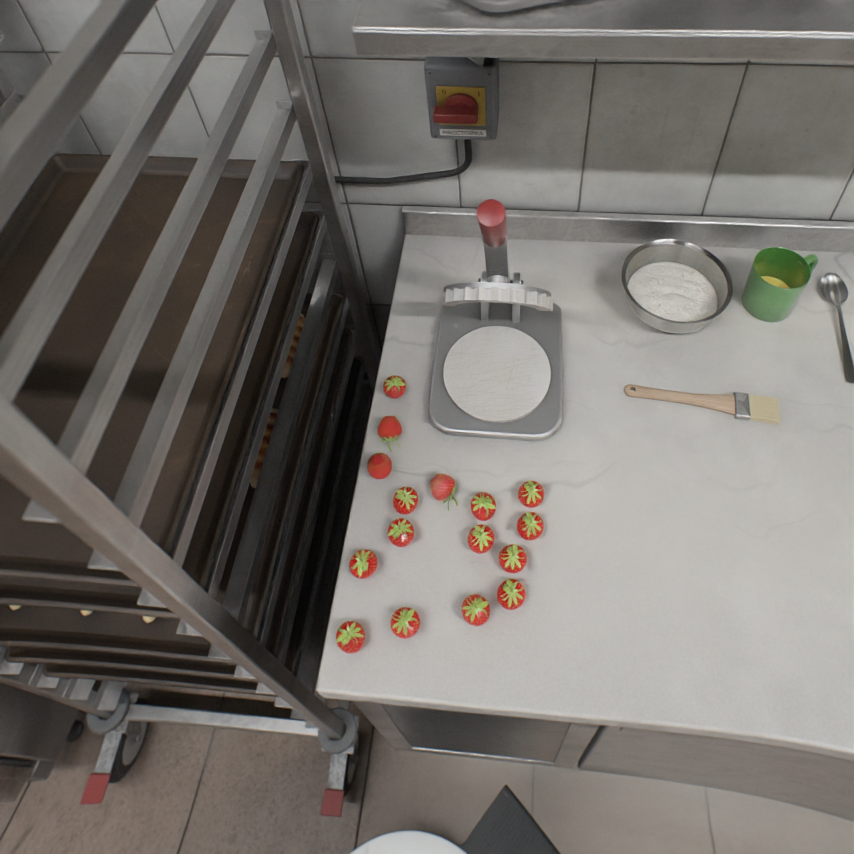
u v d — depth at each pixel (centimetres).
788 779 111.0
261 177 93.2
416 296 117.4
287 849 138.5
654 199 117.9
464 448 99.7
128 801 144.8
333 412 130.3
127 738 142.6
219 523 84.2
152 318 64.9
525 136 110.2
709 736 81.0
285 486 111.6
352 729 133.5
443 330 110.1
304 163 110.3
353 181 118.7
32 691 117.3
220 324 91.6
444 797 141.8
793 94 100.4
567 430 100.8
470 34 65.4
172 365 74.9
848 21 63.1
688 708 78.7
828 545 89.3
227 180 109.2
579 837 137.4
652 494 94.5
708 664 81.4
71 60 49.8
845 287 114.0
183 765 147.3
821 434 99.0
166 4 98.8
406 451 99.8
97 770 138.5
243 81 88.4
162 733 150.9
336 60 103.0
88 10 100.6
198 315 79.0
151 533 74.5
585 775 143.1
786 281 112.9
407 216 122.9
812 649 81.9
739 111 103.3
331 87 106.7
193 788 144.9
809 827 138.4
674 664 81.6
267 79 106.7
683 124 105.9
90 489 52.2
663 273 113.8
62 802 146.0
